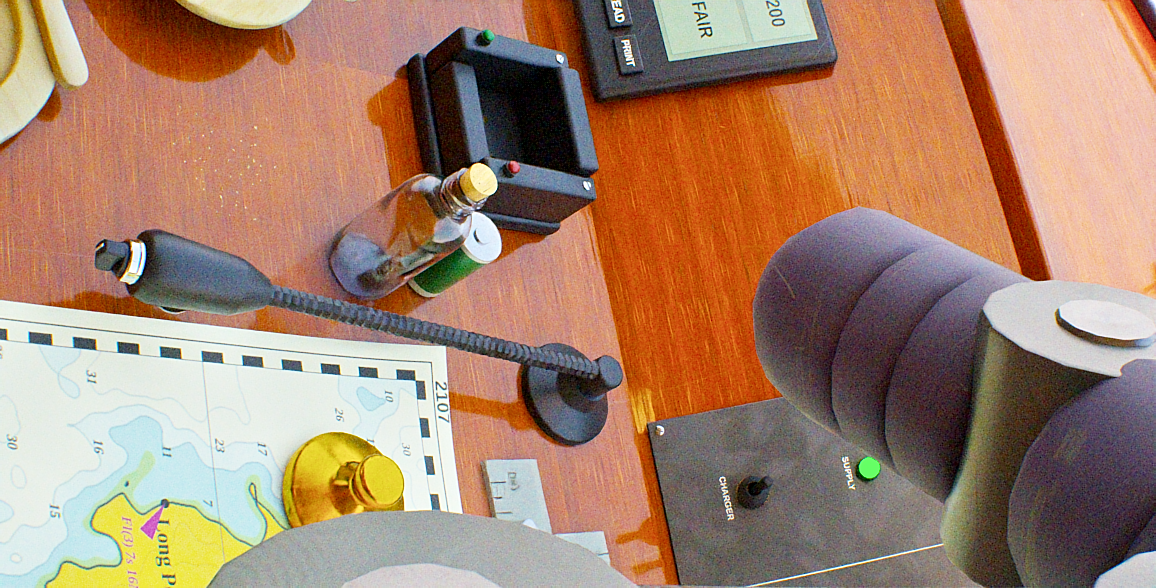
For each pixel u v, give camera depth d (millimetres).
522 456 757
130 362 625
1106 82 1029
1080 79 1005
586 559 70
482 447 741
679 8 894
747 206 866
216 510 626
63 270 619
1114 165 982
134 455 609
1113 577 72
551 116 812
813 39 888
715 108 888
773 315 125
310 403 682
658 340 838
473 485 728
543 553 70
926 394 110
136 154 668
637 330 840
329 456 660
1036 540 96
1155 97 1072
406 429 713
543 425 771
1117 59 1058
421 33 827
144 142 673
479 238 723
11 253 604
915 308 114
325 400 688
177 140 687
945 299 113
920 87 894
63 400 596
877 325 116
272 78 741
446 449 724
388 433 705
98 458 597
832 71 897
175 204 673
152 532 601
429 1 842
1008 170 865
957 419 109
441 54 791
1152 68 1092
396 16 819
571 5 912
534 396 770
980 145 881
